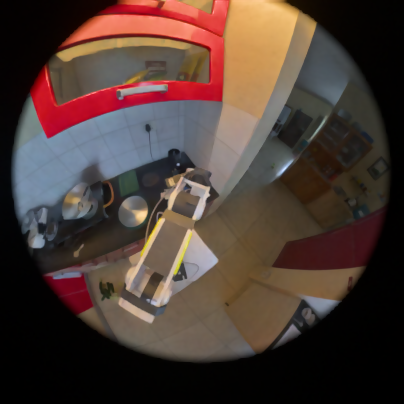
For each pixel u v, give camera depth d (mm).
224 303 639
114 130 492
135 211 512
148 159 842
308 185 1522
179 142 924
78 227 319
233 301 652
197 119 621
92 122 362
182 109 691
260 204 1675
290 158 3125
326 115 2029
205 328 390
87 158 458
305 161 1463
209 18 121
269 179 2152
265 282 583
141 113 536
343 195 957
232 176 600
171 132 792
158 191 702
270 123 381
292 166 1766
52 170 276
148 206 569
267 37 116
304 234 1257
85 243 329
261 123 329
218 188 733
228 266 984
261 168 2377
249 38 152
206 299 676
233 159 498
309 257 550
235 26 144
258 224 1414
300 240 905
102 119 395
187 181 254
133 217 487
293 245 947
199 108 555
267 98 243
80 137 353
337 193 968
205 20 126
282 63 143
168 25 109
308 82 1432
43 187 240
